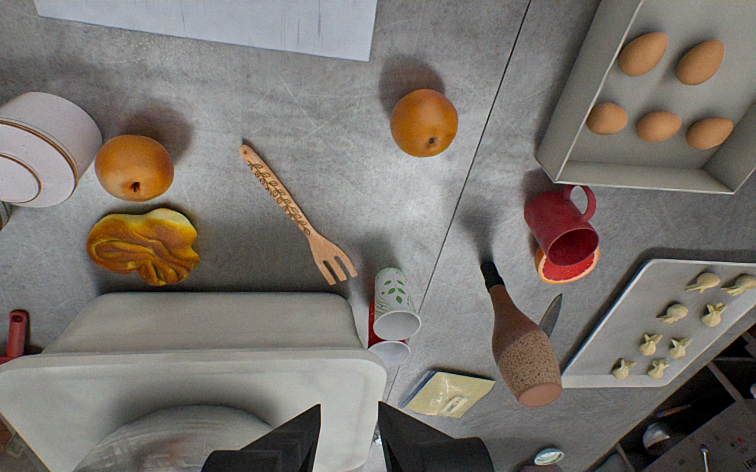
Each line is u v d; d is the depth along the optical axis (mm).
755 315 1000
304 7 471
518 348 611
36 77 499
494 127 608
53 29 470
